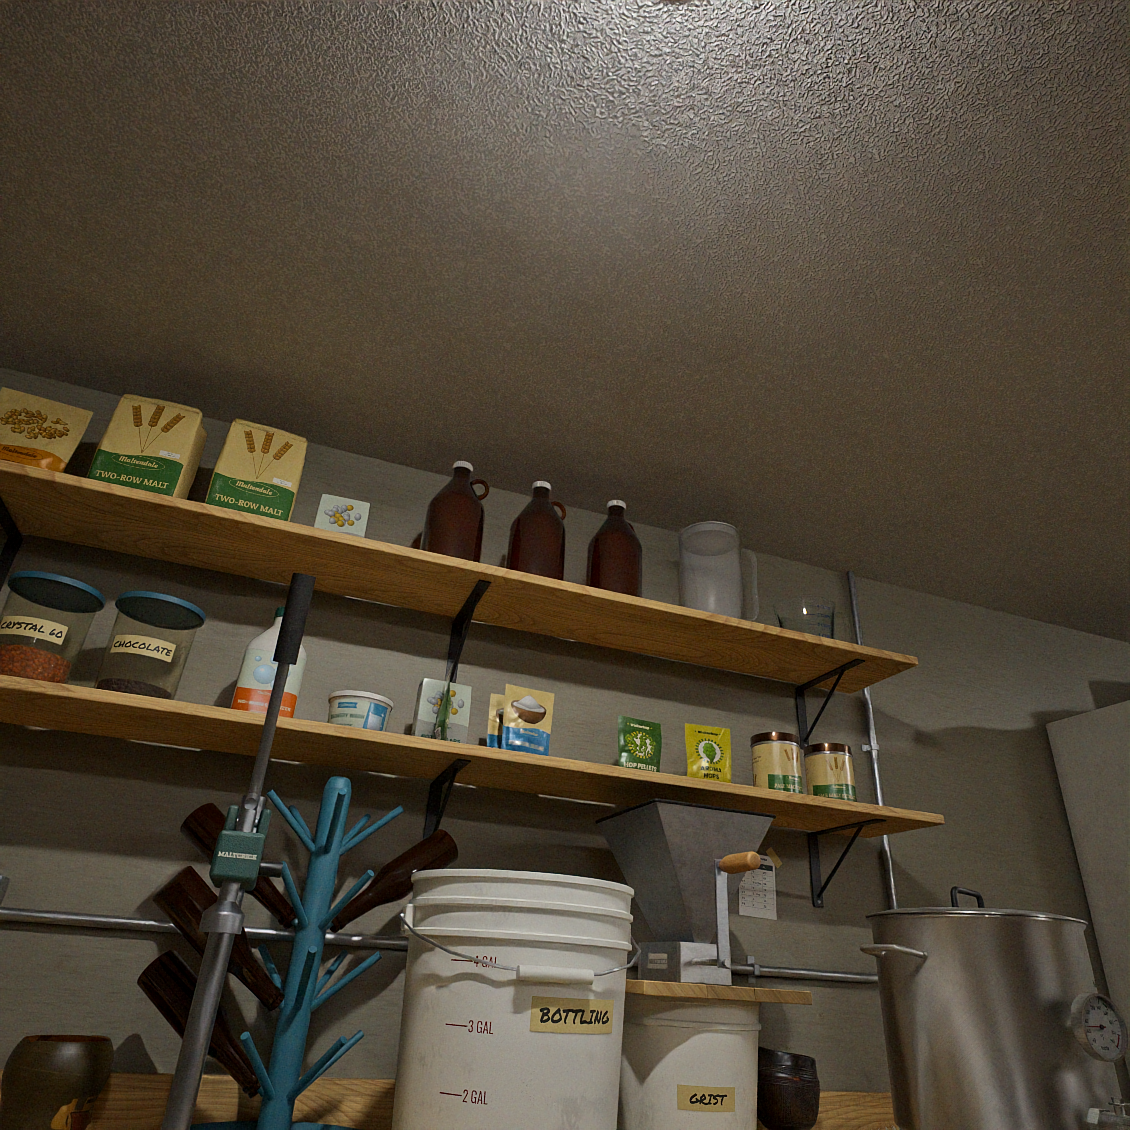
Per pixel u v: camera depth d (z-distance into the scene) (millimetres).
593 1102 885
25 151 1139
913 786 1907
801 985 1596
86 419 1466
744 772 1762
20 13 970
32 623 1211
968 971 1095
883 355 1399
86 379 1592
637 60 975
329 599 1602
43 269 1338
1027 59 947
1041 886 1911
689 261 1242
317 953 1143
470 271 1286
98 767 1335
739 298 1303
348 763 1405
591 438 1666
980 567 2060
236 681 1472
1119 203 1109
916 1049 1110
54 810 1287
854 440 1619
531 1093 853
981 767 2007
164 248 1282
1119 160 1053
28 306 1418
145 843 1311
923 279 1246
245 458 1461
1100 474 1671
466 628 1558
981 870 1870
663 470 1755
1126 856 1855
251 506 1429
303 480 1697
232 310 1397
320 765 1459
